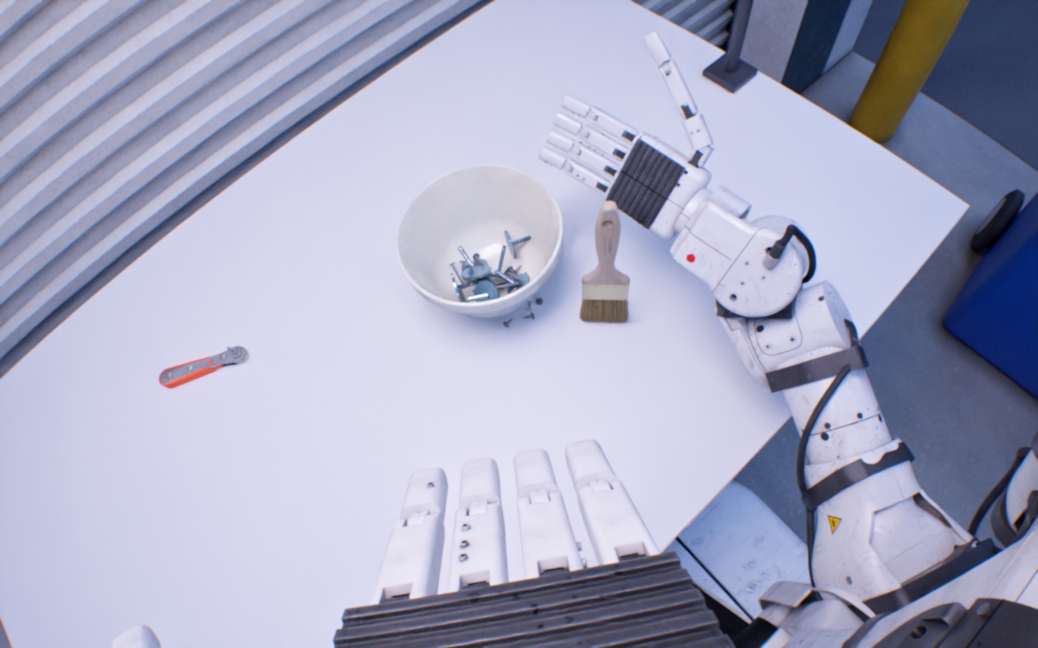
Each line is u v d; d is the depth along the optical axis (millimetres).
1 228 673
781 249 444
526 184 639
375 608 113
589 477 182
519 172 633
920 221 669
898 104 1483
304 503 622
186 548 616
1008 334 1182
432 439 635
